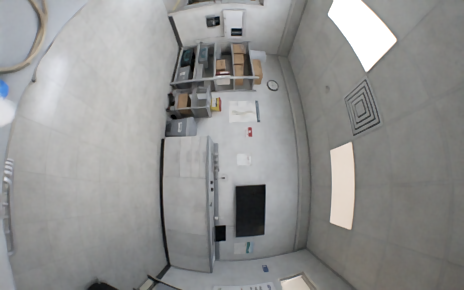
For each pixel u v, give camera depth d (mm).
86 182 680
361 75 883
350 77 1106
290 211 2336
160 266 1540
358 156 1096
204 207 1989
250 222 2290
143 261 1181
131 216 1261
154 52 1837
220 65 2728
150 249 1451
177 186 2086
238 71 2652
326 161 1911
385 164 613
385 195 546
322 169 2027
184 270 1700
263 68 3115
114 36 851
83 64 565
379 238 448
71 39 347
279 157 2610
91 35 539
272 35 2581
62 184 411
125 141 1346
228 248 2246
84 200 612
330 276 881
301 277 1241
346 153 1356
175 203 2022
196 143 2227
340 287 580
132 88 1425
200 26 2418
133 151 1509
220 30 2567
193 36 2687
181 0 2433
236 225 2294
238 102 2922
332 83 1566
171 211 1992
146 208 1645
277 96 2913
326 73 1671
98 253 554
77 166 599
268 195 2458
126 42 1090
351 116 1213
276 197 2435
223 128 2814
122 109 1268
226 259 2179
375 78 662
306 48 2109
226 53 3296
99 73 800
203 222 1932
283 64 3132
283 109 2833
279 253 2116
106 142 1010
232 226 2362
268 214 2368
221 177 2599
